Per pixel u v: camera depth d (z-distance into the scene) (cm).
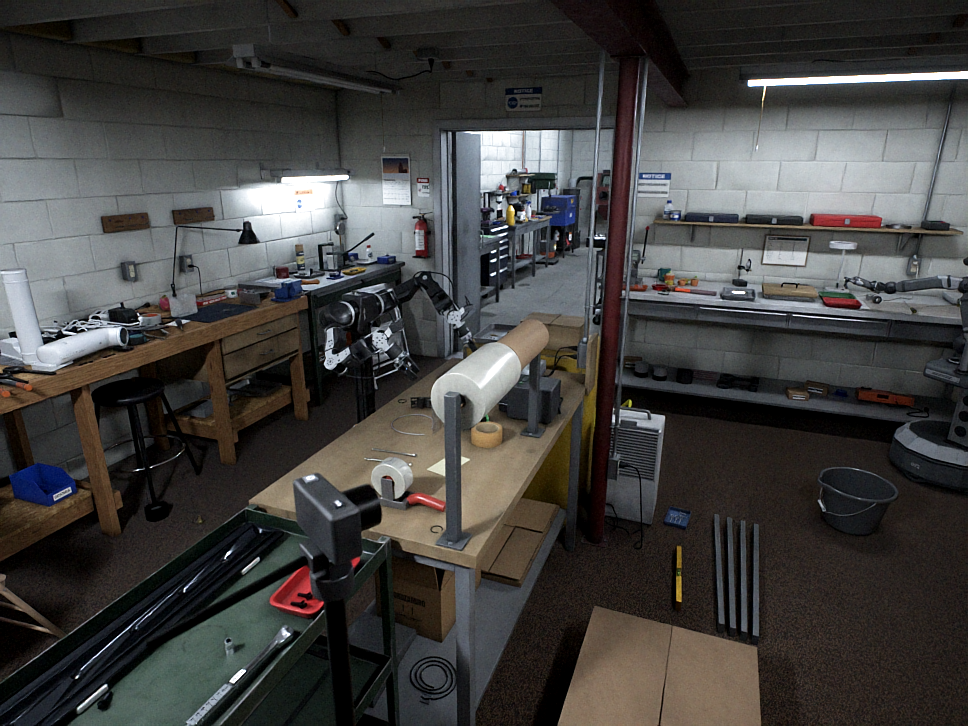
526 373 249.6
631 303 427.4
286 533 158.2
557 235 1212.9
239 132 435.4
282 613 130.3
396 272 546.3
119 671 113.5
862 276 429.4
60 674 112.1
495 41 314.9
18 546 266.9
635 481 305.7
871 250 422.8
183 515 318.7
